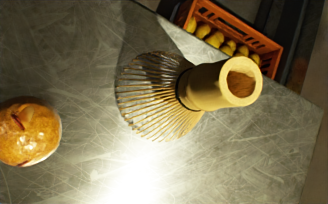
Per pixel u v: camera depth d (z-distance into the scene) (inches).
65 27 8.54
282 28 46.47
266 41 43.13
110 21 9.07
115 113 8.98
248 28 41.62
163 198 9.46
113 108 8.96
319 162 32.16
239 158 10.69
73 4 8.66
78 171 8.48
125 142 9.06
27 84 8.07
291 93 11.84
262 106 11.23
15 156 6.73
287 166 11.56
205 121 10.22
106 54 8.97
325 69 36.76
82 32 8.72
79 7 8.73
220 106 5.96
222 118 10.50
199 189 9.98
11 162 6.83
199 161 10.04
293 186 11.64
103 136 8.80
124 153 9.03
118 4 9.20
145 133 9.33
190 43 10.14
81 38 8.70
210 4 39.32
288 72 42.34
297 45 43.03
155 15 9.68
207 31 41.89
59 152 8.30
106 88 8.91
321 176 31.21
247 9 55.83
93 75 8.78
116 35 9.12
